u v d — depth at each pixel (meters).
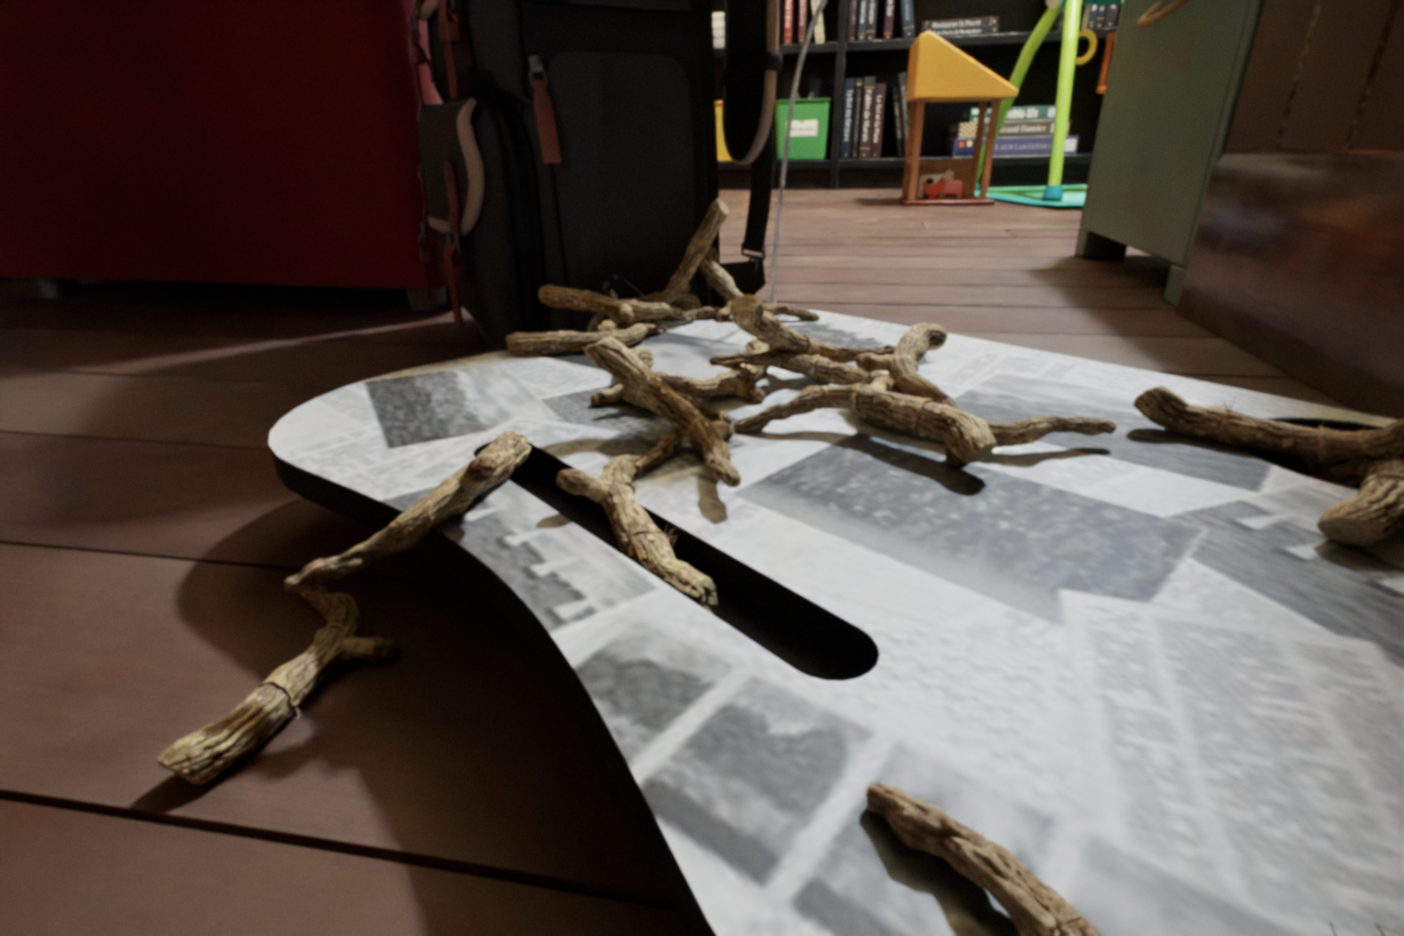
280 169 0.772
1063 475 0.284
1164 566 0.224
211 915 0.187
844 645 0.204
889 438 0.322
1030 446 0.311
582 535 0.247
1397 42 0.496
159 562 0.344
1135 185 0.933
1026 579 0.218
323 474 0.296
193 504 0.399
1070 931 0.113
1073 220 1.599
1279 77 0.626
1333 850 0.136
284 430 0.343
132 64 0.759
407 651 0.280
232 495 0.409
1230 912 0.126
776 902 0.128
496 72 0.495
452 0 0.494
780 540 0.242
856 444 0.316
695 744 0.161
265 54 0.728
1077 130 2.754
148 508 0.396
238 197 0.795
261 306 0.886
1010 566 0.225
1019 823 0.142
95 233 0.848
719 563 0.239
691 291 0.580
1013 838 0.139
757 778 0.152
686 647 0.191
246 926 0.184
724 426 0.319
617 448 0.316
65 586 0.327
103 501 0.405
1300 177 0.577
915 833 0.133
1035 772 0.153
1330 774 0.152
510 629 0.291
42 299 0.936
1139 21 0.888
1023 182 2.612
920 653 0.188
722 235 1.481
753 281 0.612
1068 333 0.707
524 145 0.517
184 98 0.763
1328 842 0.138
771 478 0.286
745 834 0.140
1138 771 0.153
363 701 0.255
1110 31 2.380
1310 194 0.563
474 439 0.329
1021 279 0.973
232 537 0.365
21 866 0.201
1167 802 0.146
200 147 0.781
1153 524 0.248
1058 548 0.234
